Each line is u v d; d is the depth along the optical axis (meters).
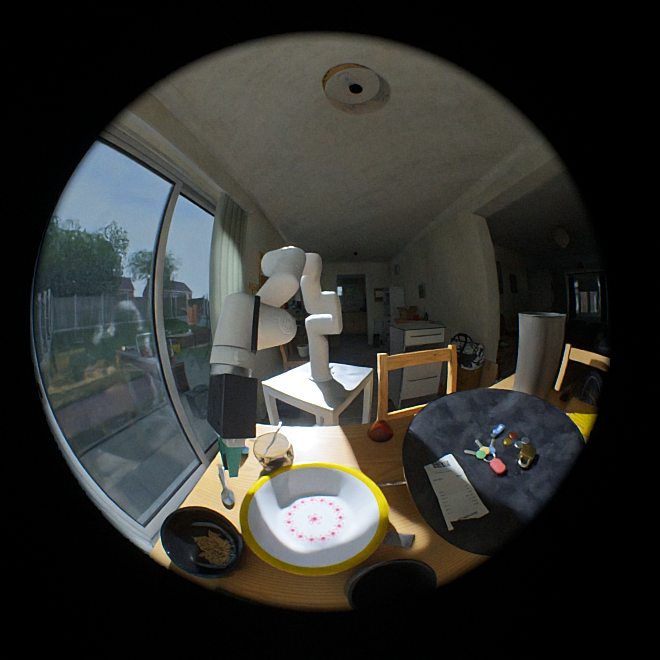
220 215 0.864
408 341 1.229
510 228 1.261
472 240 1.206
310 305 0.687
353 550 0.058
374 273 4.384
